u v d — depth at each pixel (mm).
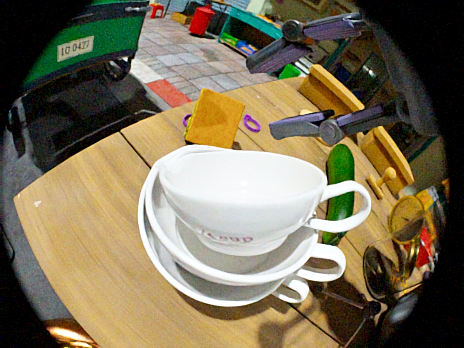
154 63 1727
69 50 566
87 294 107
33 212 112
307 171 112
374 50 4585
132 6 622
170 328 119
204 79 1870
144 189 110
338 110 450
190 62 1999
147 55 1784
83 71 1290
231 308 146
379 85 5373
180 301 135
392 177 329
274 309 158
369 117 77
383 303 214
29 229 104
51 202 126
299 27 80
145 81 1499
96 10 494
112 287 119
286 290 135
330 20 65
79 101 1113
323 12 1958
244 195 137
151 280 135
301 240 110
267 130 303
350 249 242
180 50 2123
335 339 157
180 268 134
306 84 462
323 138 106
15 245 525
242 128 278
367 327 178
